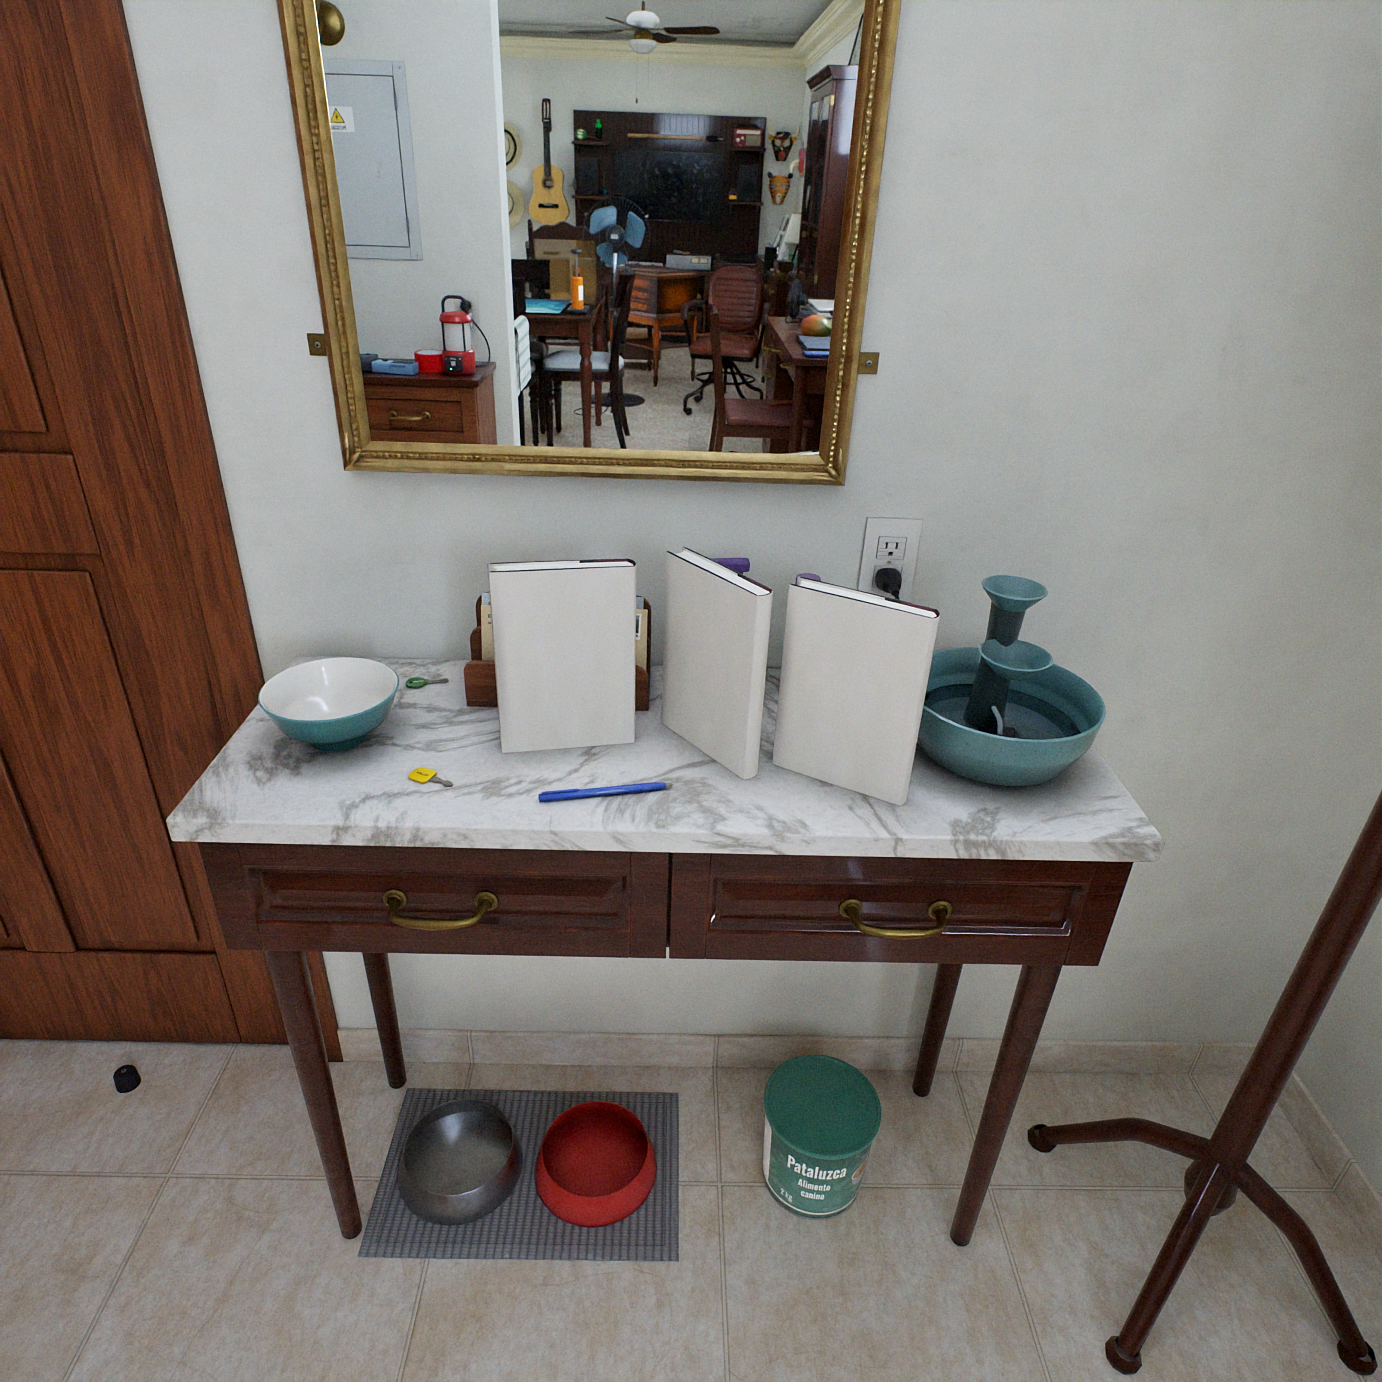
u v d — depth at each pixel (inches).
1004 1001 61.88
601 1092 62.02
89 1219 53.55
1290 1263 53.66
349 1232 52.68
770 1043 63.14
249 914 39.02
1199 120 37.51
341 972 60.10
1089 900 39.01
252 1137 58.46
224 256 39.65
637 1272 52.06
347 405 41.99
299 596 47.31
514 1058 63.67
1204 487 44.92
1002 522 45.71
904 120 37.44
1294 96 37.12
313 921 39.32
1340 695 50.64
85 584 47.69
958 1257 53.38
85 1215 53.74
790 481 43.67
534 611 37.81
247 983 61.38
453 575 46.83
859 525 45.72
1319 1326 50.67
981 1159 49.96
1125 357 41.97
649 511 45.29
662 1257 52.65
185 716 51.42
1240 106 37.28
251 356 41.64
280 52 36.15
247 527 45.51
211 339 41.27
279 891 38.48
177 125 37.30
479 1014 62.06
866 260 39.08
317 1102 47.03
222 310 40.69
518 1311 50.05
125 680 50.74
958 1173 57.96
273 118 37.22
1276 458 44.26
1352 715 51.27
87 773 53.35
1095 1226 55.25
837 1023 62.76
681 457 43.36
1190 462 44.32
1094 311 41.01
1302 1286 52.53
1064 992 61.52
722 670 38.58
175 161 37.92
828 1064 56.85
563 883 38.64
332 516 45.28
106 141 37.14
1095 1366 48.61
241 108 37.04
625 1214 54.41
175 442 43.00
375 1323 49.28
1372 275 40.37
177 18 35.59
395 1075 61.18
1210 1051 63.93
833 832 36.61
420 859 37.67
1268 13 35.78
